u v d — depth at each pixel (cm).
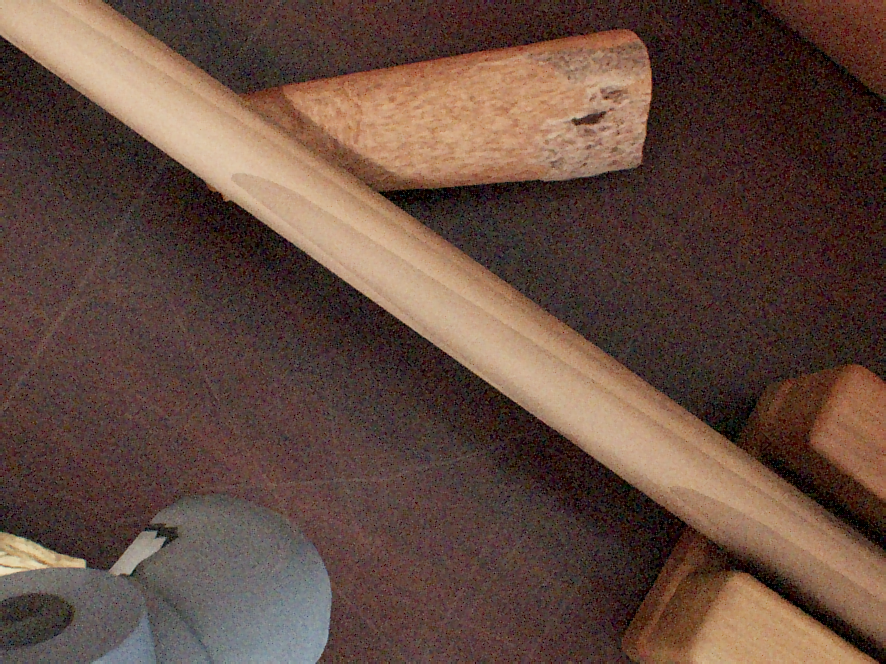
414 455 30.4
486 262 31.2
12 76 29.3
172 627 12.7
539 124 29.6
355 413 30.2
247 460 29.6
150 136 26.9
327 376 30.1
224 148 26.7
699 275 32.3
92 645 11.9
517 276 31.3
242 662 13.0
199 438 29.4
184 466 29.3
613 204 32.0
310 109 28.7
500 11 31.9
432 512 30.3
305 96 28.9
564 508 31.0
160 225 29.7
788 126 33.2
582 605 30.9
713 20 33.1
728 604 27.8
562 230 31.7
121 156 29.6
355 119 28.8
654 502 31.5
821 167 33.3
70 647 11.9
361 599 29.8
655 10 32.8
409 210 30.9
